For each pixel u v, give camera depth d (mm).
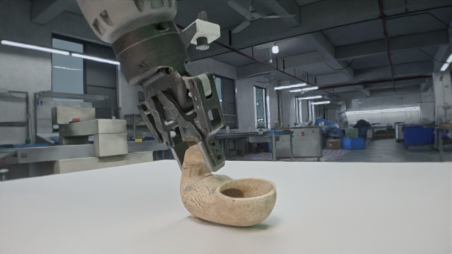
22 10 4480
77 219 314
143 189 494
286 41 8022
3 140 4225
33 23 4659
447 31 6953
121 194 456
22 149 2175
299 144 6353
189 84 258
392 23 6702
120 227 283
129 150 3119
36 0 4501
